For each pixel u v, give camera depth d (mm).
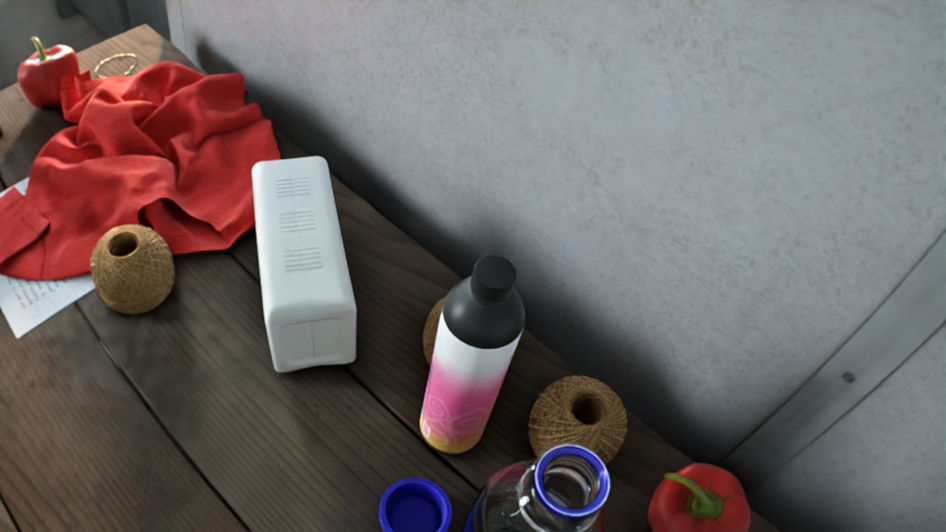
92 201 618
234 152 693
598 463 338
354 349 537
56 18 1637
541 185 584
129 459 467
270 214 533
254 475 480
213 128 694
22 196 615
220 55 886
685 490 460
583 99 500
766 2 356
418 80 622
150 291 530
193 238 609
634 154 494
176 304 570
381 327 588
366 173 778
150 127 686
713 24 390
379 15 609
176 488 460
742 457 578
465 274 746
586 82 488
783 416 516
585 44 470
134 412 494
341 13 647
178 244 598
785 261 445
